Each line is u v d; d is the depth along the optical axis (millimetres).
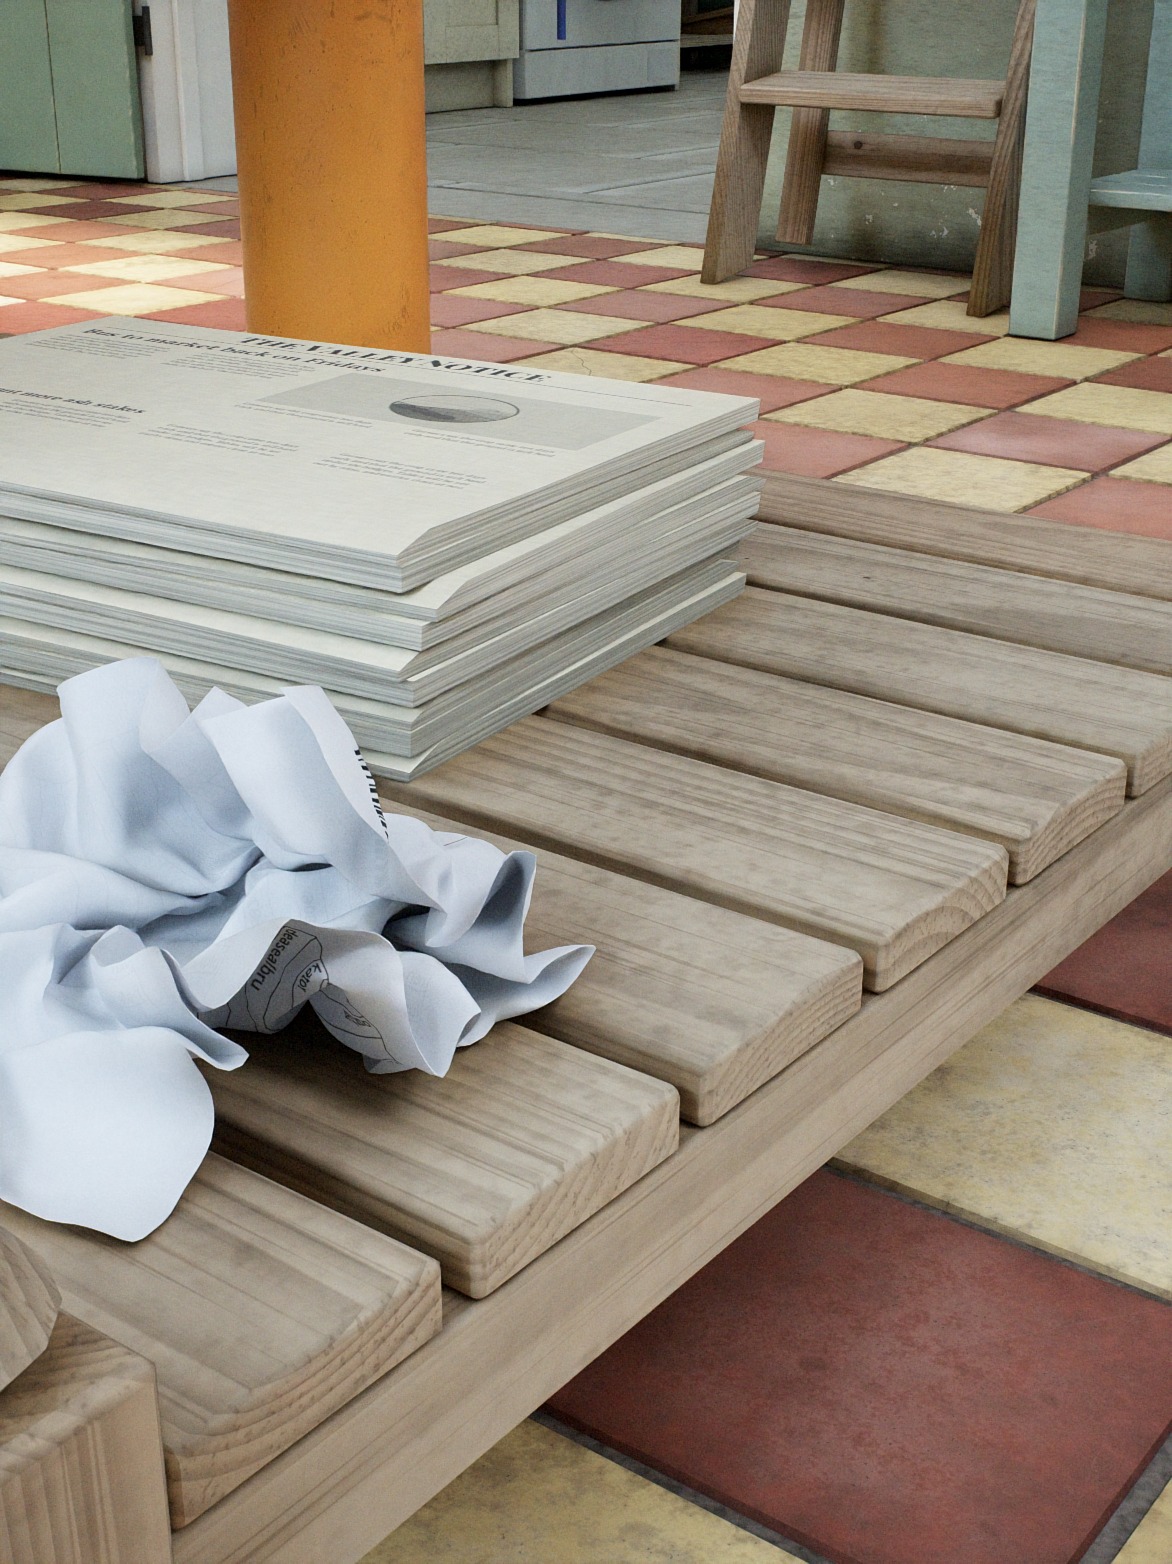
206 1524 315
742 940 459
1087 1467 550
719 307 2207
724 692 607
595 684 613
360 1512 347
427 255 1292
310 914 436
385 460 593
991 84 2173
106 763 446
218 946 387
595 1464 550
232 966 378
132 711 447
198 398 666
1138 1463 551
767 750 564
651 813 524
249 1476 320
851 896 480
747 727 580
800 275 2407
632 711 592
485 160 3558
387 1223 370
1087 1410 571
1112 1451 556
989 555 739
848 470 1560
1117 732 578
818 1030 444
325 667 541
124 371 706
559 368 1899
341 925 417
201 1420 311
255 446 607
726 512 658
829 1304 614
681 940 459
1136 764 568
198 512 551
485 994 428
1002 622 668
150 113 3179
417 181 1257
